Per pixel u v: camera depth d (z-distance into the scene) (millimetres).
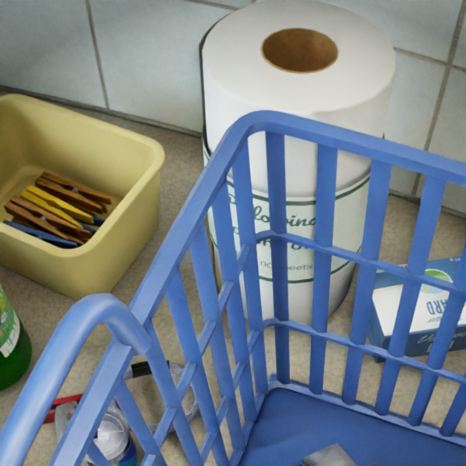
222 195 329
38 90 669
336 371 540
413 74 498
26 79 659
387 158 324
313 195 414
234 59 372
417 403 488
